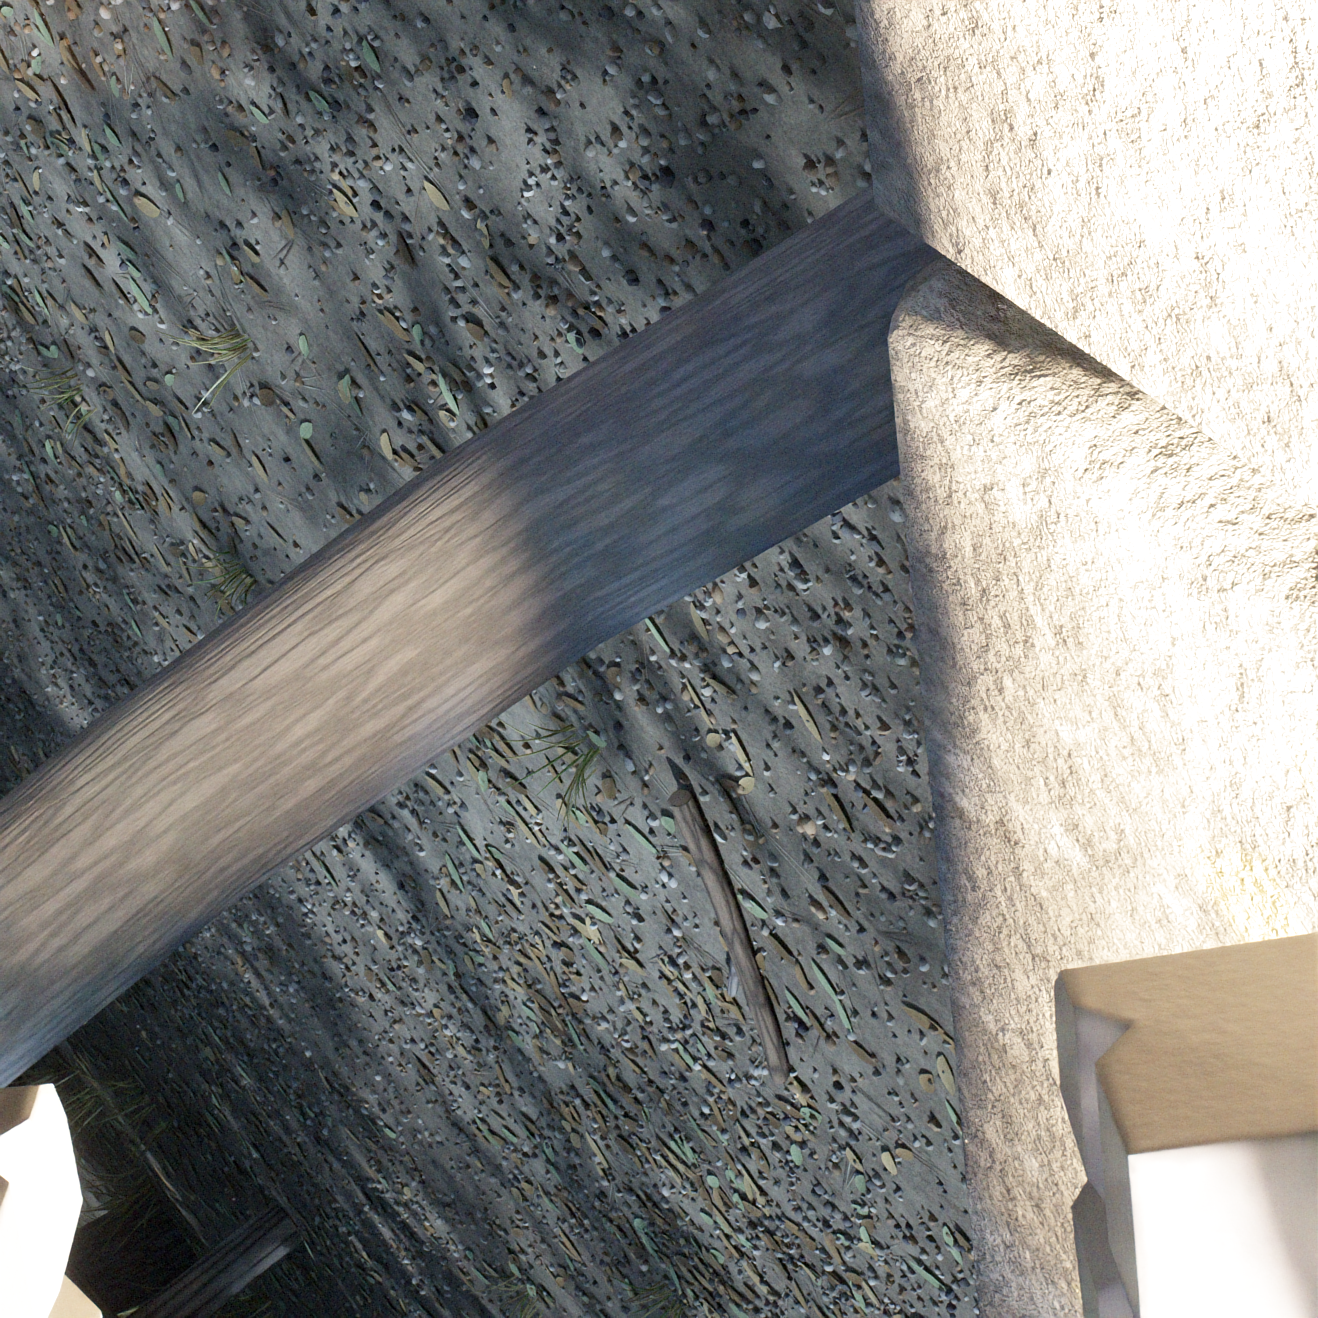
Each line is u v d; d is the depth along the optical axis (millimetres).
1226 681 628
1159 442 627
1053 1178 826
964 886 776
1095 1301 116
